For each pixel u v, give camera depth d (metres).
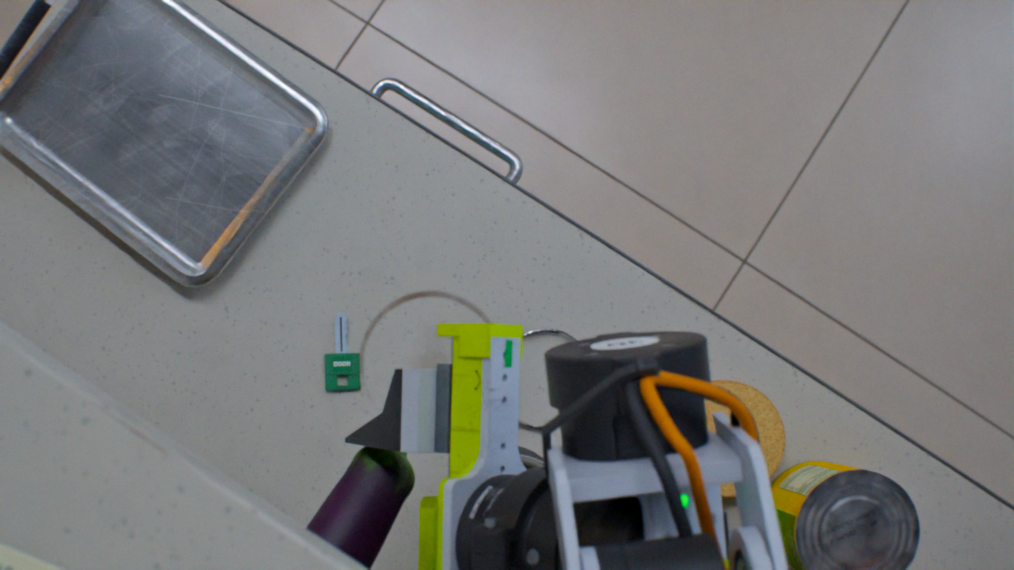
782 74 1.759
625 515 0.483
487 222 0.875
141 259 0.873
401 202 0.876
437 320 0.870
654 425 0.474
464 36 1.763
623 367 0.450
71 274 0.872
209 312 0.870
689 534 0.435
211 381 0.866
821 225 1.742
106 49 0.881
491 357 0.560
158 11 0.882
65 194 0.859
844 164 1.749
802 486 0.787
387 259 0.873
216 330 0.869
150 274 0.872
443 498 0.545
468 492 0.549
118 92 0.878
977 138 1.752
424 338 0.869
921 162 1.749
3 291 0.871
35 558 0.363
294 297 0.871
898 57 1.761
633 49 1.761
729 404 0.462
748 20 1.765
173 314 0.870
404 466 0.625
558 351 0.500
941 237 1.741
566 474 0.438
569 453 0.492
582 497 0.455
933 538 0.858
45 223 0.875
